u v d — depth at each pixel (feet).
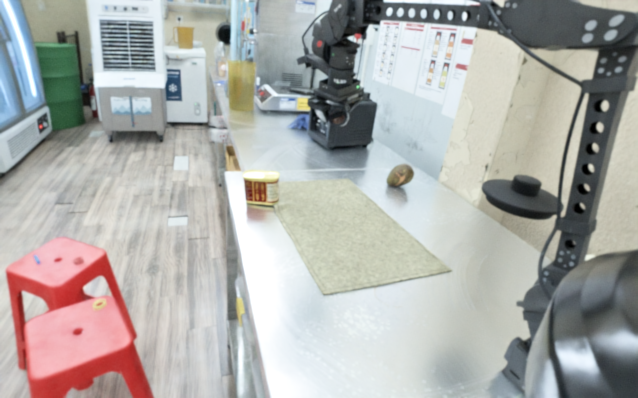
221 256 7.086
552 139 3.421
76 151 11.341
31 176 9.459
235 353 4.410
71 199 8.555
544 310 1.694
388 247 2.951
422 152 5.434
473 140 3.904
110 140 12.214
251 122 6.157
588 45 1.360
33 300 5.525
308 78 8.423
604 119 1.428
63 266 4.127
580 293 0.462
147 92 11.719
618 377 0.335
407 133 5.796
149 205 8.656
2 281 5.832
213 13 15.759
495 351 2.072
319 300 2.328
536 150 3.606
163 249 7.127
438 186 4.298
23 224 7.388
